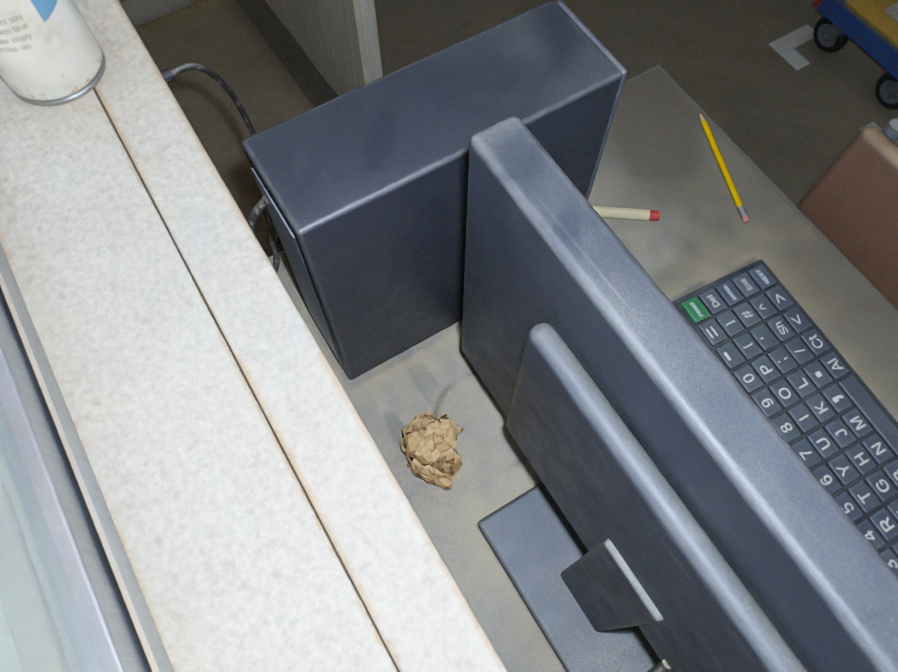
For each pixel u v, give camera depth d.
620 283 0.354
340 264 0.545
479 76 0.541
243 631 0.342
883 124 1.825
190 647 0.339
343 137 0.517
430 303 0.692
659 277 0.800
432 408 0.737
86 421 0.386
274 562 0.355
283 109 1.850
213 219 0.439
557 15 0.567
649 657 0.627
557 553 0.664
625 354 0.350
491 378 0.613
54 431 0.365
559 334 0.417
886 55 1.715
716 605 0.357
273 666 0.336
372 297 0.617
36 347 0.391
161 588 0.350
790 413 0.709
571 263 0.360
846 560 0.299
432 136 0.518
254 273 0.423
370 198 0.497
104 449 0.379
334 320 0.614
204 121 1.834
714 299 0.762
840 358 0.746
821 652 0.321
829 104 1.853
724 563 0.358
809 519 0.306
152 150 0.461
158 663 0.321
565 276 0.368
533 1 2.009
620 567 0.463
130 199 0.445
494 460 0.714
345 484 0.371
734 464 0.317
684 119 0.892
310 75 1.687
